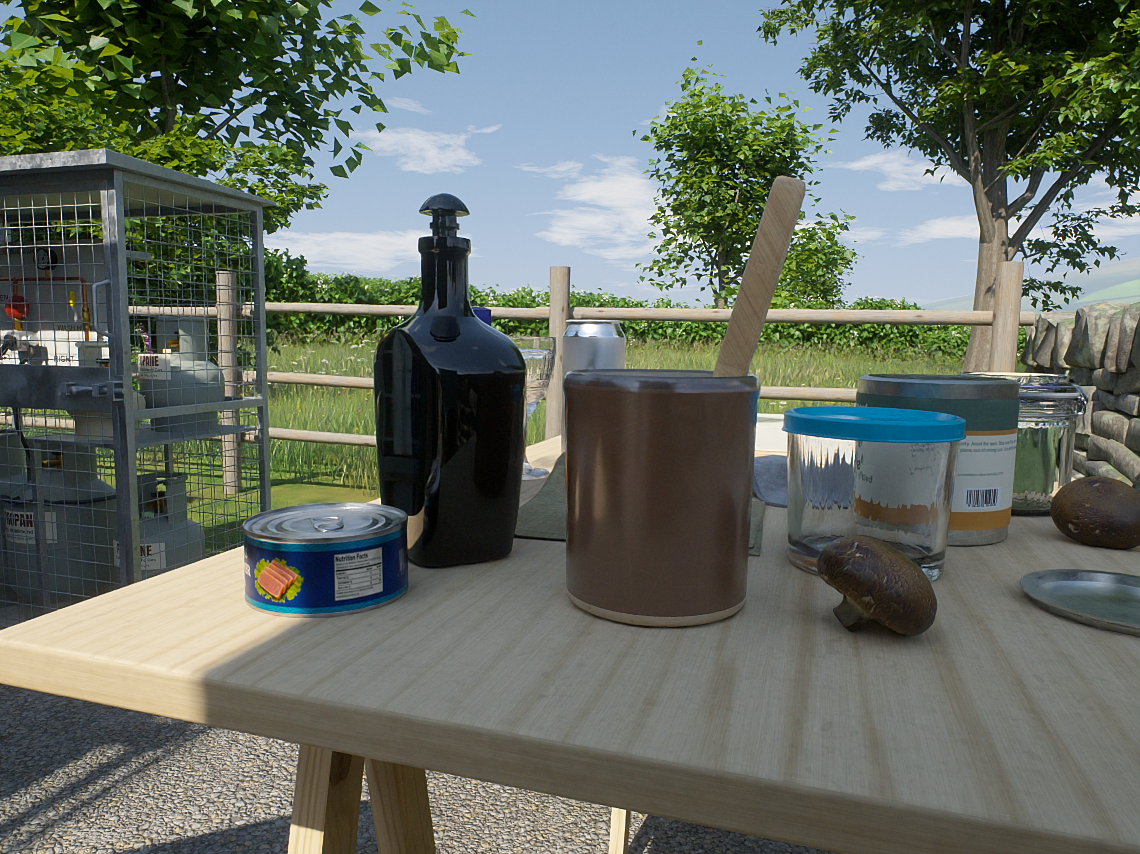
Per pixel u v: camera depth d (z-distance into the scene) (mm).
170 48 20227
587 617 391
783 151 33871
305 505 457
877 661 342
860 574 356
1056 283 16843
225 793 1561
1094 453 2523
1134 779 252
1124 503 532
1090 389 2638
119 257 1995
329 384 4323
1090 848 223
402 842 581
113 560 2544
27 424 5050
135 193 2319
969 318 3307
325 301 25019
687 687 314
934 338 30048
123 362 2022
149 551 2288
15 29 18448
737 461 378
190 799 1539
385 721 292
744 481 385
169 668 325
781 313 3545
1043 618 399
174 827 1451
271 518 432
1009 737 277
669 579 371
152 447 5841
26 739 1757
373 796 575
